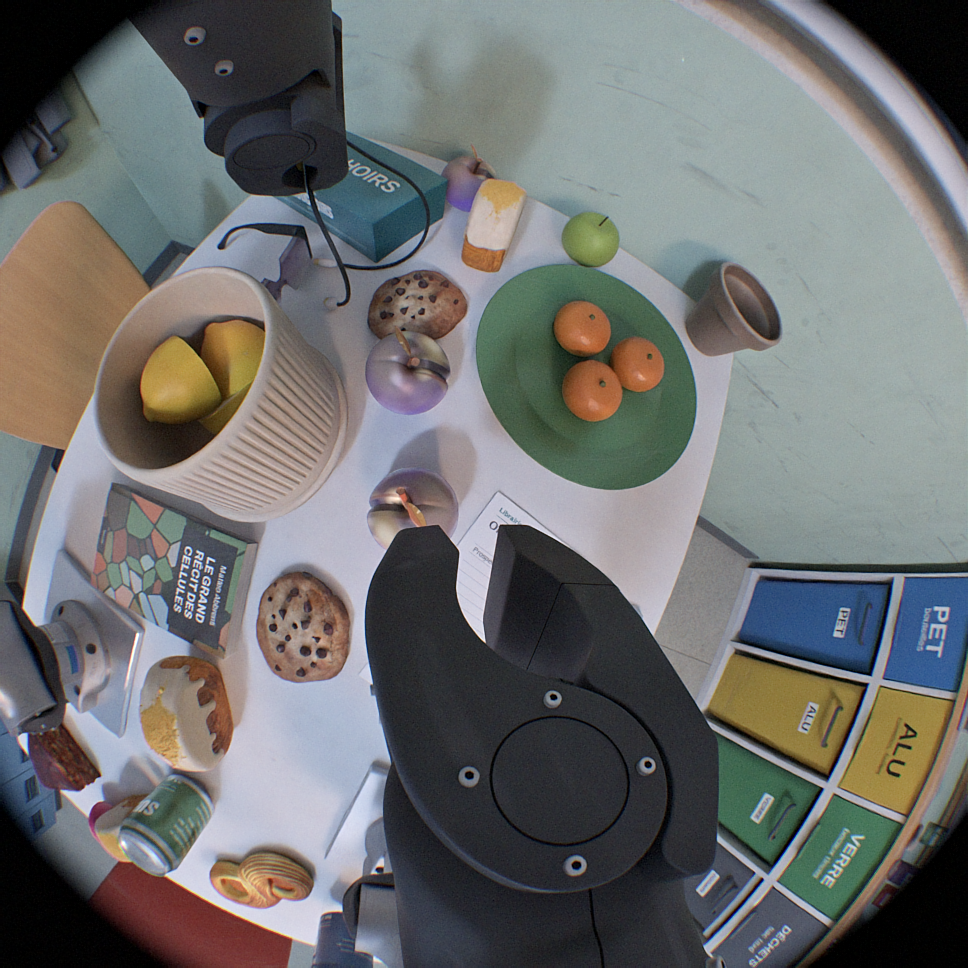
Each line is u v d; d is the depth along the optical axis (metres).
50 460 0.736
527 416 0.323
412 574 0.097
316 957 0.111
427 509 0.241
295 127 0.088
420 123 0.340
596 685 0.066
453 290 0.325
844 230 0.207
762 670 0.943
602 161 0.313
